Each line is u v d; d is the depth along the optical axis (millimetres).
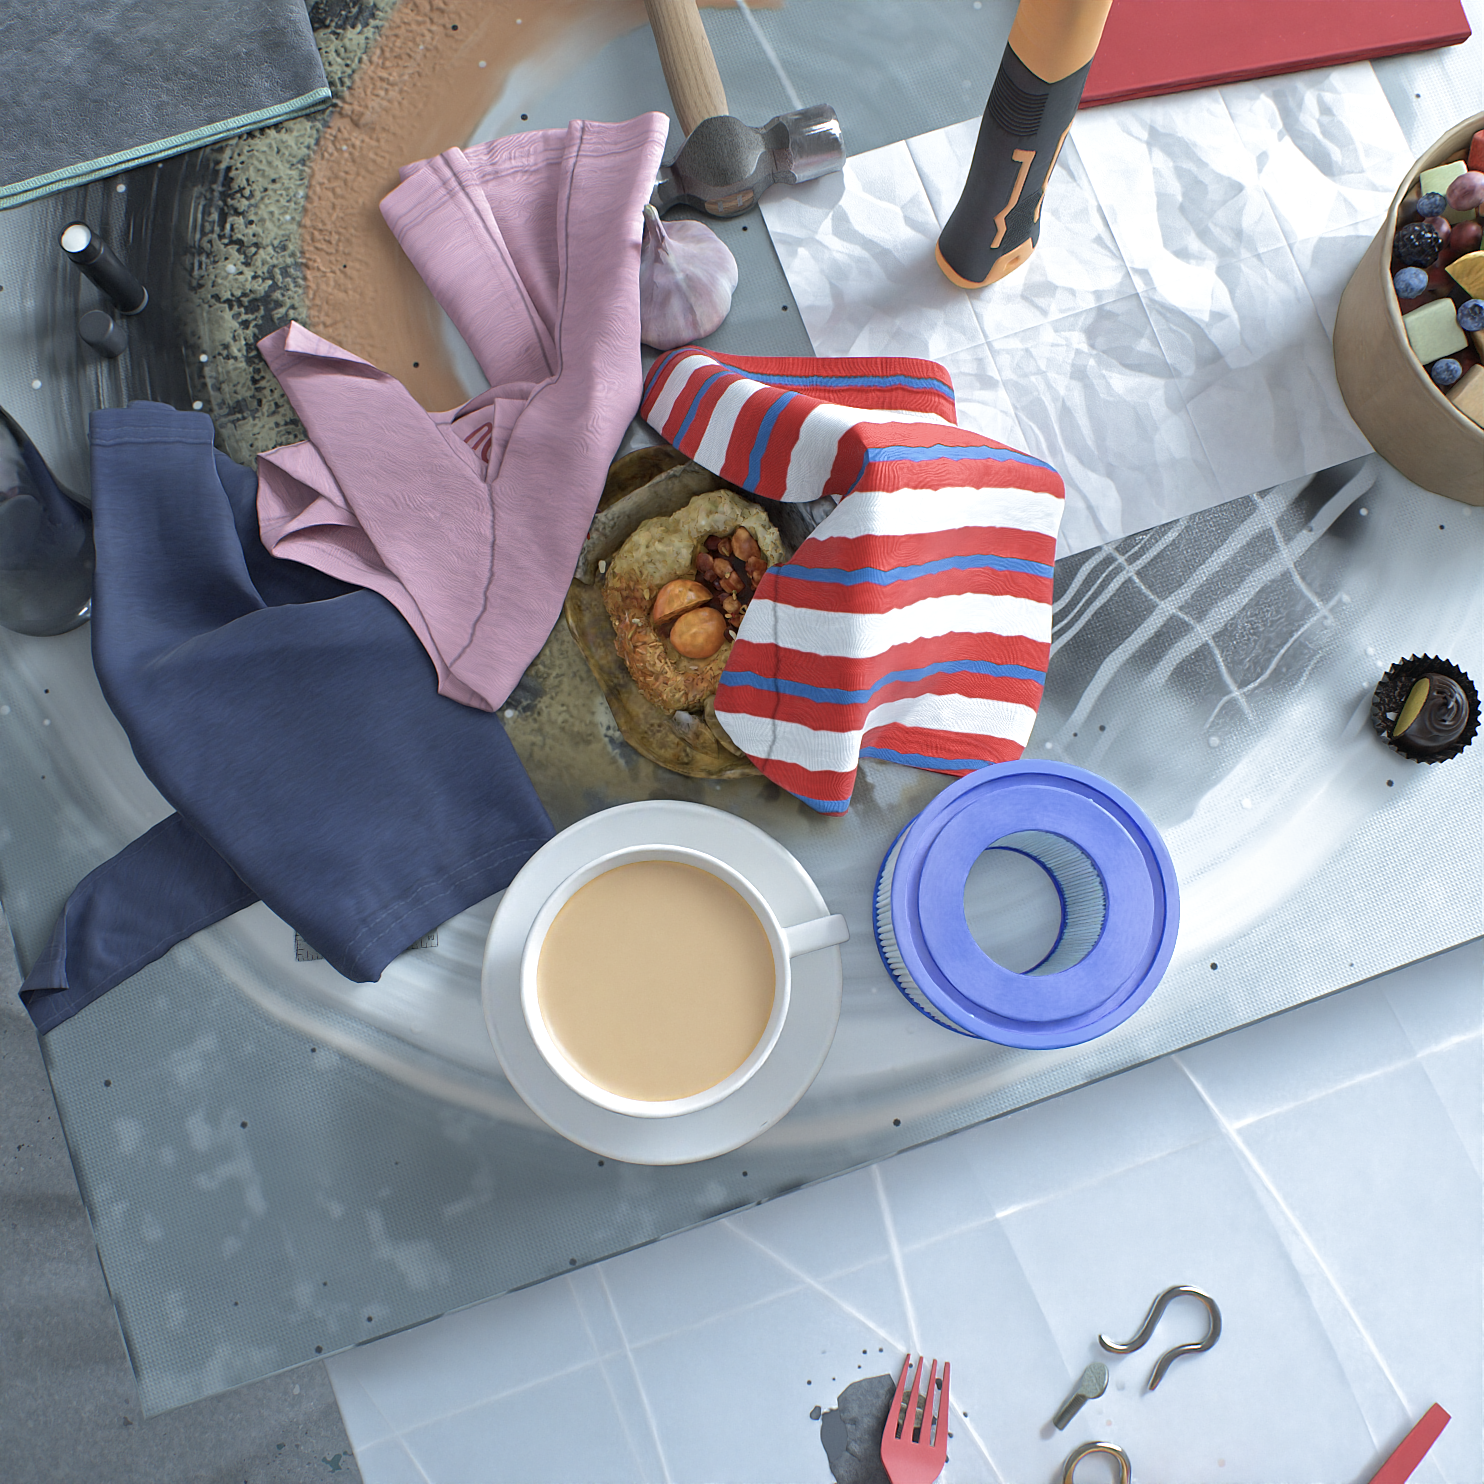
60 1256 1395
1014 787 545
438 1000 615
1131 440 654
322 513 629
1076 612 642
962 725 627
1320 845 626
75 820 628
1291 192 673
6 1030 1428
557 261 663
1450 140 599
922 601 586
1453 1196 647
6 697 636
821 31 685
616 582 619
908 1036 613
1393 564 646
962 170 674
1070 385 658
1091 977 534
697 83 655
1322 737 634
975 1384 634
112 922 618
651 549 612
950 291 665
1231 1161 649
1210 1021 616
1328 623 641
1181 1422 632
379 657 617
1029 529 622
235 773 610
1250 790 631
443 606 627
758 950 564
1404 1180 648
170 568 624
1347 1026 658
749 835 609
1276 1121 652
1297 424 655
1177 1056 656
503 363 642
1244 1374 635
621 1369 635
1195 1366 635
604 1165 606
